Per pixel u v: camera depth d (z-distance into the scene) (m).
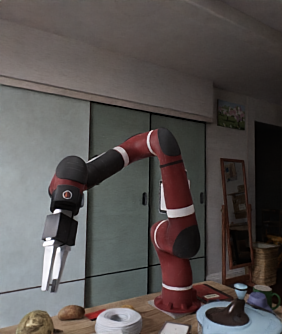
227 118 4.105
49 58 2.629
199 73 3.546
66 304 2.664
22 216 2.496
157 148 1.107
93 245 2.871
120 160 1.129
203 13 2.093
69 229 0.783
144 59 3.178
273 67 3.333
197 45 2.843
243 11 2.280
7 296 2.401
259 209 7.275
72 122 2.784
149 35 2.668
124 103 3.080
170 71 3.405
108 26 2.528
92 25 2.516
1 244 2.396
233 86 3.985
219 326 0.821
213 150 3.947
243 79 3.720
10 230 2.439
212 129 3.958
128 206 3.112
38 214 2.569
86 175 0.880
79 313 1.168
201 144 3.797
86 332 1.083
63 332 1.080
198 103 3.628
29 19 2.440
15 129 2.501
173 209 1.102
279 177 6.885
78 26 2.536
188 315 1.239
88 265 2.832
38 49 2.579
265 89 4.085
